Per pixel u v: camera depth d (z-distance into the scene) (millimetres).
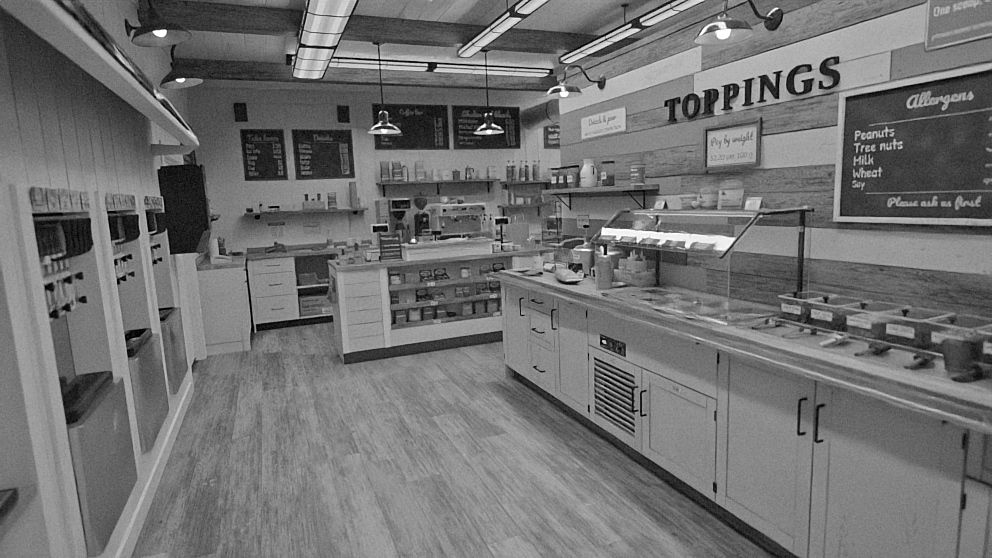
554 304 3629
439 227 7344
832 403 1861
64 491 1781
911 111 2067
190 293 5365
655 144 3422
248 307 6216
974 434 1481
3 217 1544
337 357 5351
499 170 7967
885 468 1716
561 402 3838
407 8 4332
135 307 3194
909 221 2099
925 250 2075
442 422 3695
